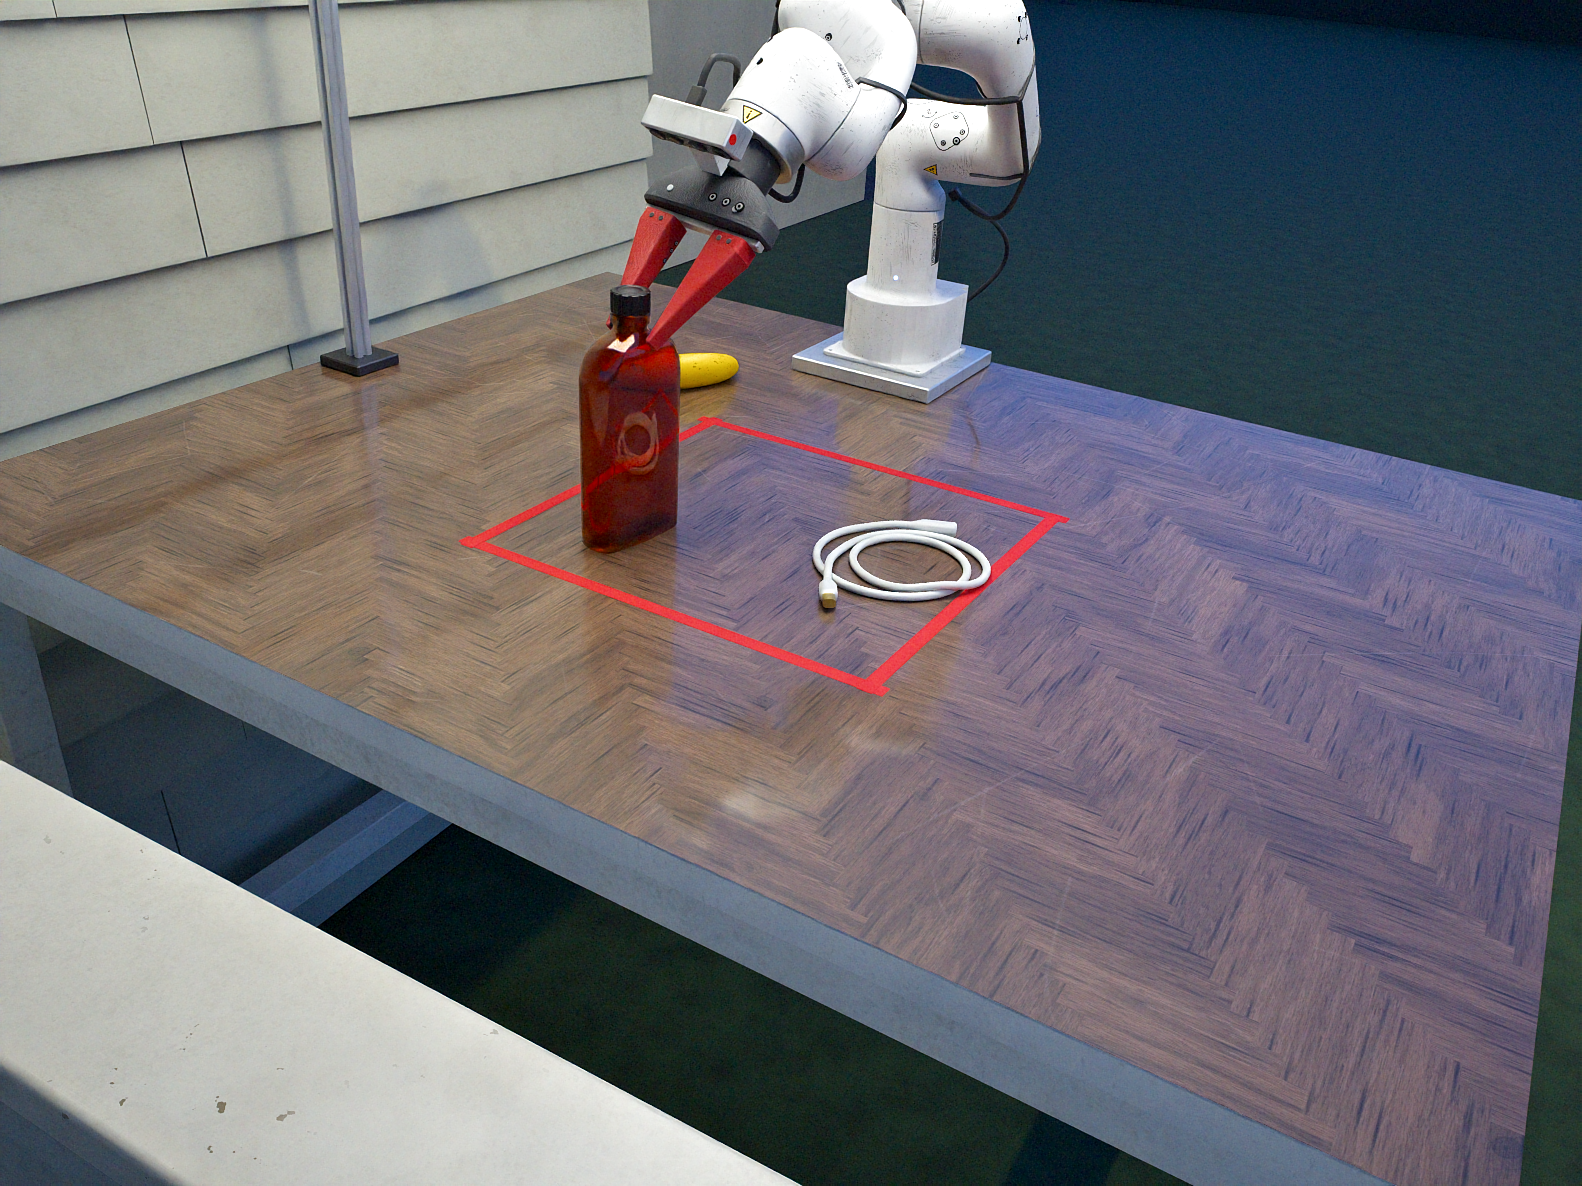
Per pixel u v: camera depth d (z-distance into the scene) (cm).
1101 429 140.9
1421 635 104.6
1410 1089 63.7
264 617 95.8
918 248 144.1
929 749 86.4
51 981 67.0
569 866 82.9
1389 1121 62.0
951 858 76.8
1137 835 79.8
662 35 449.8
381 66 146.6
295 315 145.8
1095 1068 65.4
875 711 90.0
